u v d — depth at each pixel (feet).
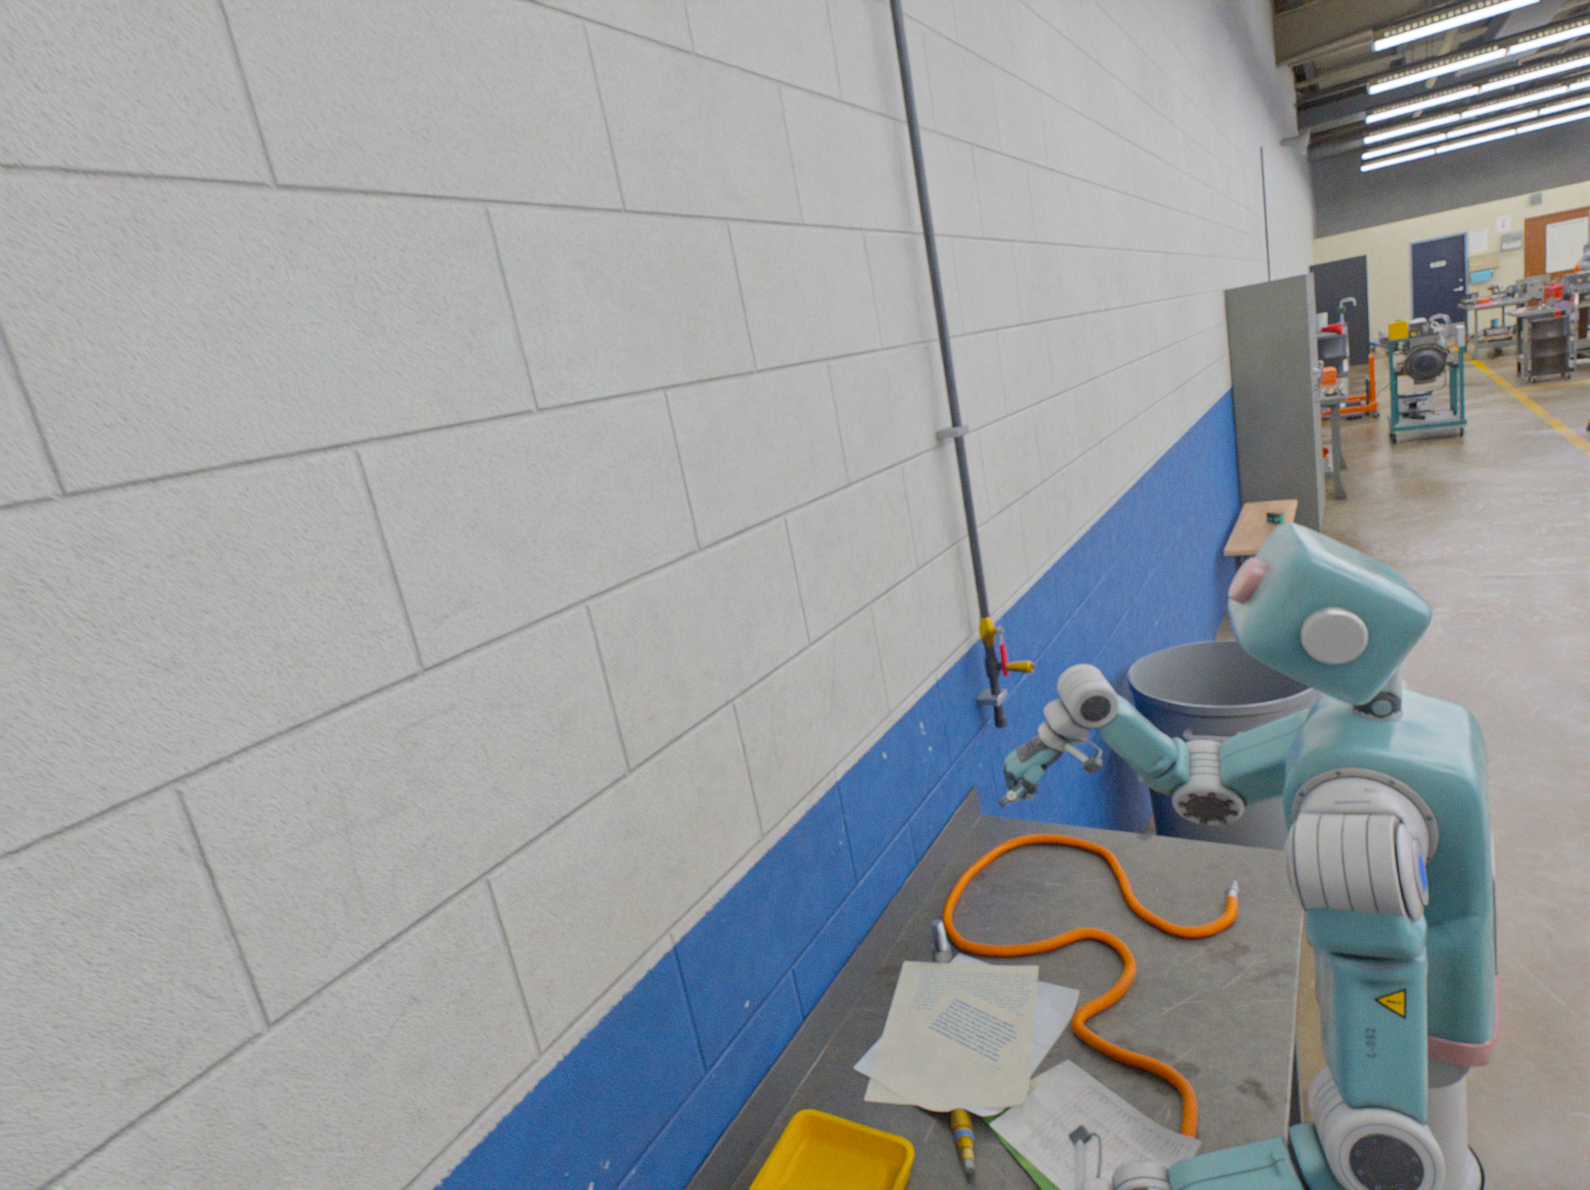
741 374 3.878
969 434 6.139
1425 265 60.746
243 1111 2.084
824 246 4.528
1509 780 10.009
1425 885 2.236
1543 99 53.609
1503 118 47.911
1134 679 9.395
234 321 2.120
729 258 3.830
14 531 1.760
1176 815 8.878
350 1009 2.310
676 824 3.418
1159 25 13.101
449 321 2.628
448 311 2.627
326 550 2.294
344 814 2.312
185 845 1.999
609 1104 3.073
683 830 3.452
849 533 4.652
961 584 5.925
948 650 5.703
